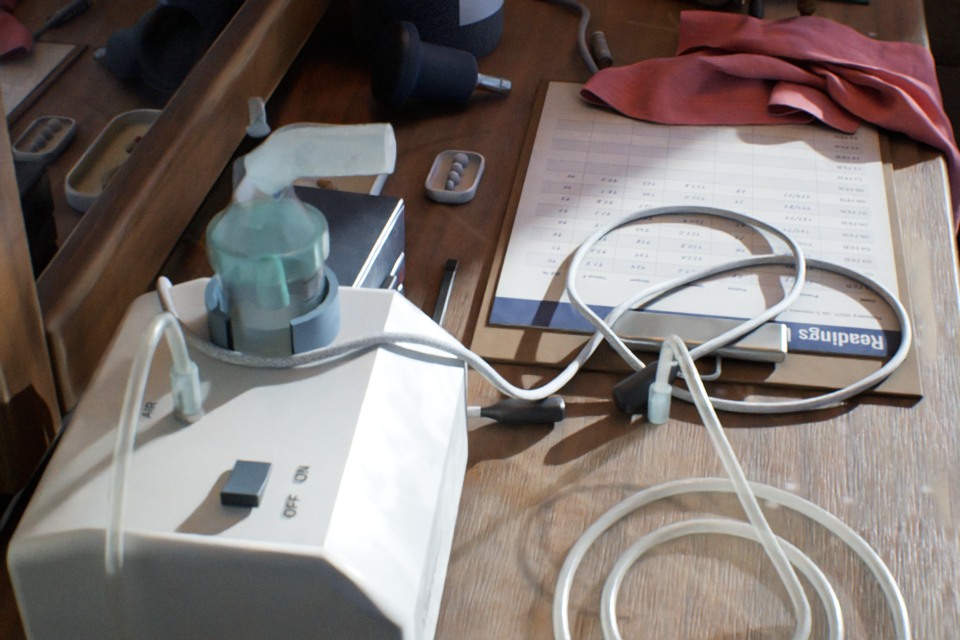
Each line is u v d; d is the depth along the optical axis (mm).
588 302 832
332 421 587
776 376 781
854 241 883
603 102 1016
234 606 542
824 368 787
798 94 1008
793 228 894
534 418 749
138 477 559
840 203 918
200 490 554
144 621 552
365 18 1067
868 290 843
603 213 906
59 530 541
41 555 541
